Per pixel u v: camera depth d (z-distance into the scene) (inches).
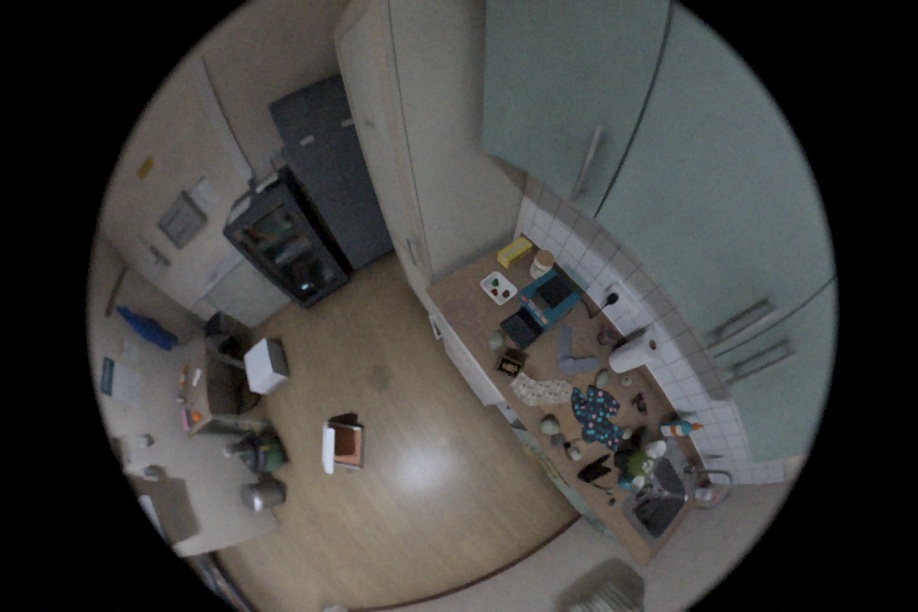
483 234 38.87
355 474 49.63
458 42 9.95
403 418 59.01
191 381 30.96
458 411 60.22
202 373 32.96
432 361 67.40
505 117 15.33
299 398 59.78
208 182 28.36
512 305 36.40
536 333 33.47
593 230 27.27
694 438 20.22
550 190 29.84
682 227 8.63
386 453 53.69
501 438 56.20
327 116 33.02
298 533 34.34
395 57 9.46
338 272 72.40
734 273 6.10
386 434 56.48
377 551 36.38
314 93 25.90
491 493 48.19
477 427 57.93
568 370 30.69
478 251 42.45
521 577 26.81
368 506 44.74
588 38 4.62
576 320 34.96
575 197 13.92
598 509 19.84
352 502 44.78
